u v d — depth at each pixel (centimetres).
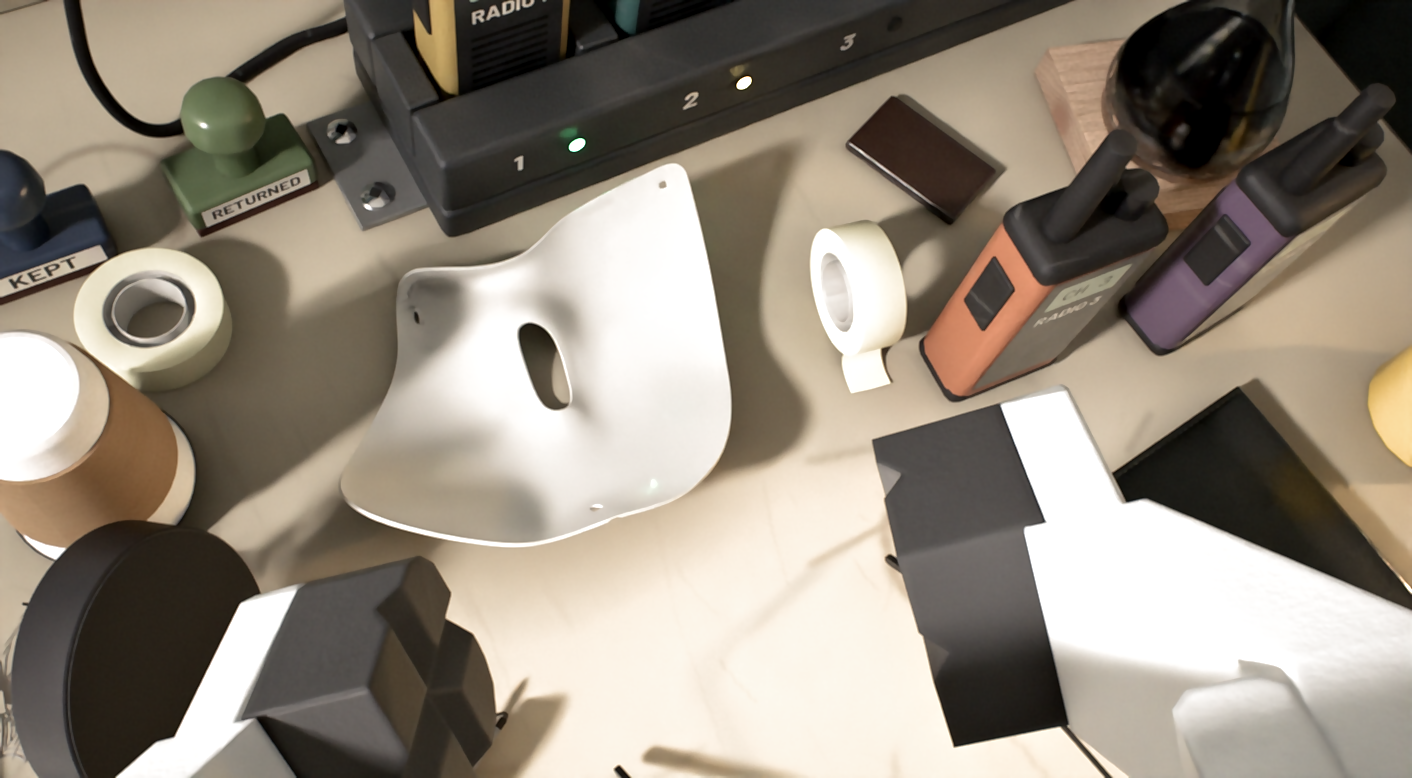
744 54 54.6
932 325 57.3
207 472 49.5
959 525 8.1
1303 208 48.0
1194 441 55.6
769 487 52.9
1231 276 51.7
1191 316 54.8
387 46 51.9
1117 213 46.2
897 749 49.3
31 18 56.5
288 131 53.7
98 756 38.7
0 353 39.1
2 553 47.1
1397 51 154.4
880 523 53.0
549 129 51.6
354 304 53.4
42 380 39.0
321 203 55.0
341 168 55.4
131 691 39.6
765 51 55.0
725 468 52.9
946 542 8.0
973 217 60.0
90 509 42.2
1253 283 53.6
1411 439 56.9
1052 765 50.0
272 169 52.9
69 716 37.6
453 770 9.5
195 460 48.1
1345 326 60.8
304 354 52.1
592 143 54.1
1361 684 6.0
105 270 50.2
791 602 51.0
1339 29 160.2
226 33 57.8
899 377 55.9
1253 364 59.1
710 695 49.0
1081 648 8.0
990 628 8.3
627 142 55.5
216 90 49.2
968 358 52.4
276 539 48.9
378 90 54.5
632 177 58.0
